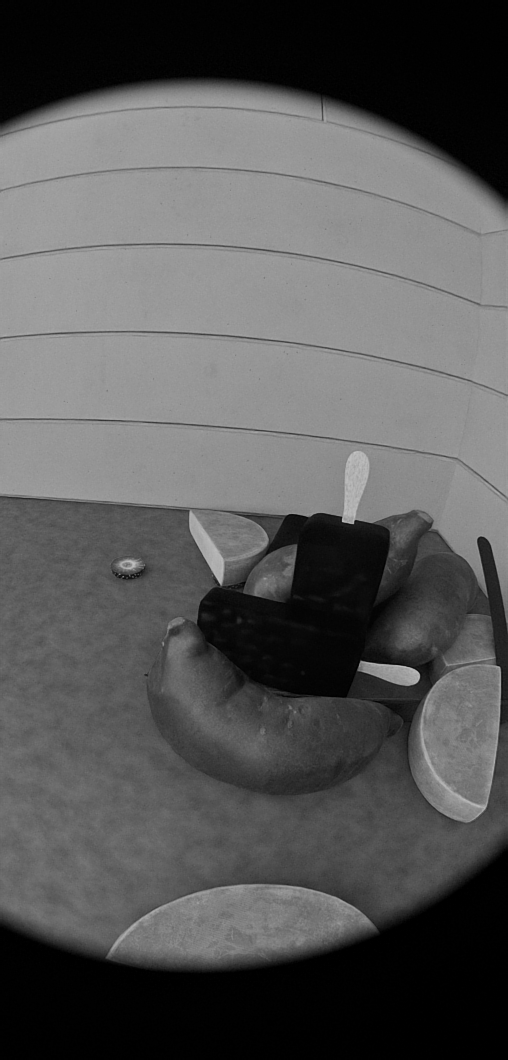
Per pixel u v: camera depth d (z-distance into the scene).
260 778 0.190
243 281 0.427
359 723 0.205
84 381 0.493
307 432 0.508
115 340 0.468
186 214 0.389
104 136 0.329
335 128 0.303
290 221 0.385
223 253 0.412
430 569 0.302
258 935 0.112
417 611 0.278
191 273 0.426
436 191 0.328
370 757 0.202
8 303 0.444
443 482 0.522
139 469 0.544
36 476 0.556
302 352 0.462
